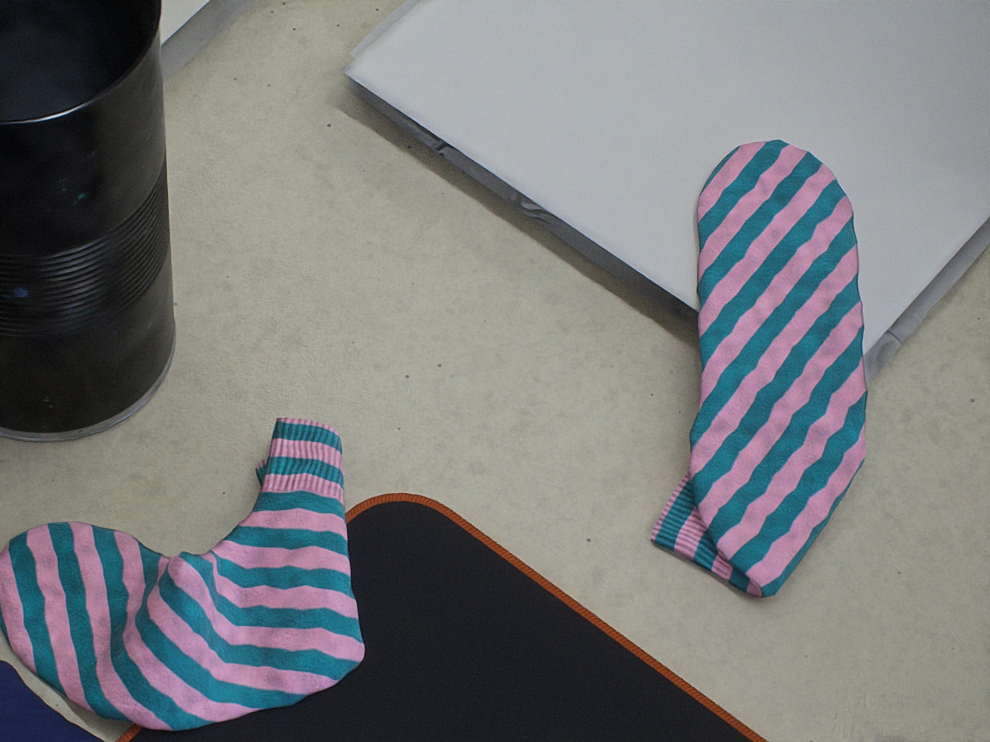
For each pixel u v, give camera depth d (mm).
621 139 979
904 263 951
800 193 959
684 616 883
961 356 952
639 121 984
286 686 848
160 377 924
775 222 949
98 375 882
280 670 850
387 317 950
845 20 1019
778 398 908
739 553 881
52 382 876
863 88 999
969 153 983
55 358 862
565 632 873
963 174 977
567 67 999
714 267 939
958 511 913
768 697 867
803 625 883
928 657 878
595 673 864
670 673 865
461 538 892
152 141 802
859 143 983
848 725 862
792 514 889
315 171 988
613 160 973
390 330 947
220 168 987
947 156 981
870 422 933
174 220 971
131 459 909
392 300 955
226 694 846
